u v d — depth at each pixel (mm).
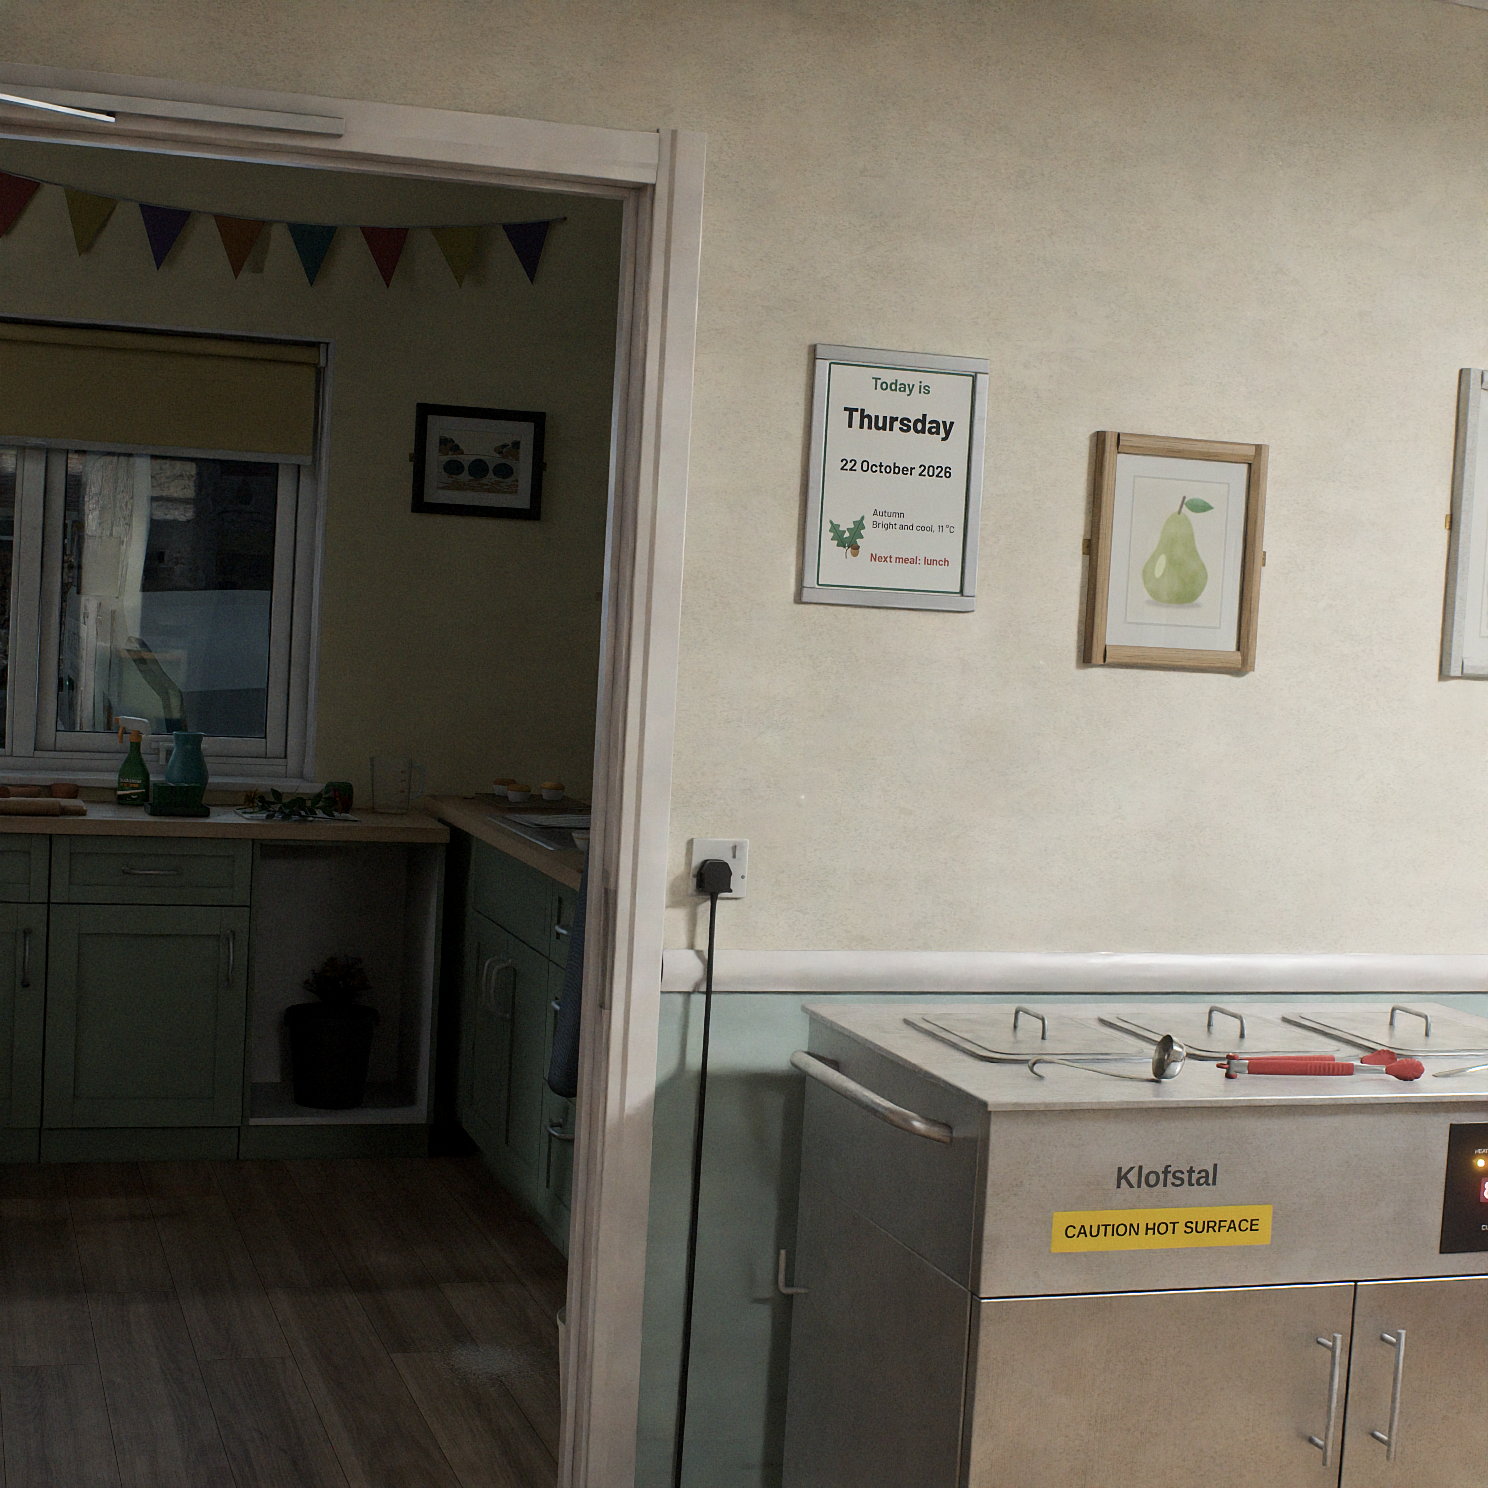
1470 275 3846
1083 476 3662
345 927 6479
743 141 3460
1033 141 3597
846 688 3570
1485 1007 3957
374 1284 5052
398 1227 5512
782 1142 3593
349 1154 6138
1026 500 3637
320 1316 4808
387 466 6434
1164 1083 3010
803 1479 3417
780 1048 3581
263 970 6420
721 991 3546
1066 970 3696
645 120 3413
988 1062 3090
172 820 5873
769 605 3524
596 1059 3526
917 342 3564
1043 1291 2895
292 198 6304
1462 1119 3061
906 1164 3097
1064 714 3682
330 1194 5771
